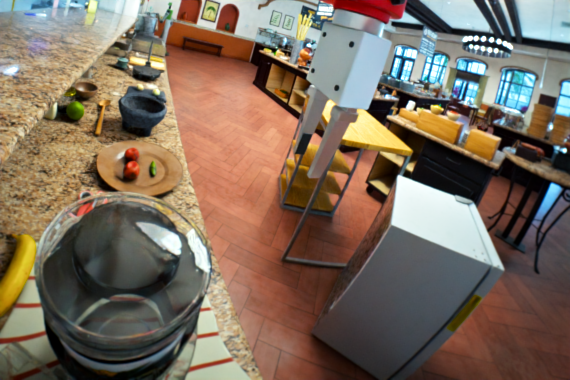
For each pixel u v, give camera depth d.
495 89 7.333
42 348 0.112
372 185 1.971
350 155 2.941
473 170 1.201
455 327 0.343
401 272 0.524
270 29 9.804
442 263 0.455
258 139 2.904
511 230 1.242
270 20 9.894
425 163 1.582
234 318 0.246
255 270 0.998
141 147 0.693
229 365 0.165
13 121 0.237
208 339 0.200
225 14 9.301
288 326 0.660
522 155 1.246
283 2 10.060
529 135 2.280
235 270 0.974
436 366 0.400
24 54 0.468
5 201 0.282
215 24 8.962
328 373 0.440
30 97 0.315
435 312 0.401
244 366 0.167
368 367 0.433
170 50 7.367
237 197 1.677
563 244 0.909
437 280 0.442
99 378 0.076
